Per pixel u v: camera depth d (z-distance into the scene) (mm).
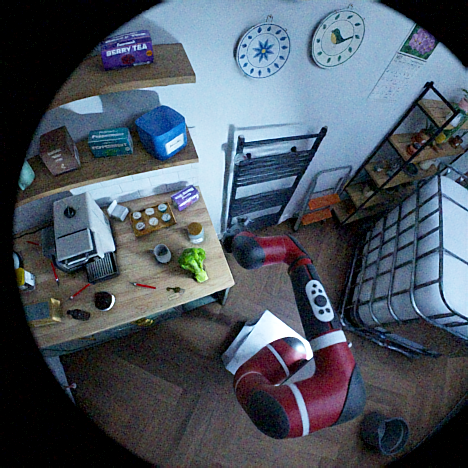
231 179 1434
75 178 706
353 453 1633
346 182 2057
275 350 794
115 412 1406
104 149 735
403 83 1206
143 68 541
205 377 1674
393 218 1995
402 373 2032
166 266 1094
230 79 837
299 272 604
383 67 1050
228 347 1808
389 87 1201
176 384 1604
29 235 971
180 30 605
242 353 1090
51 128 664
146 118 735
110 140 713
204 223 1238
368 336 1996
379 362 2032
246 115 1032
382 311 1580
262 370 740
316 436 1651
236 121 1041
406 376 2026
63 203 823
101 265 972
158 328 1742
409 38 904
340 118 1312
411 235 1618
